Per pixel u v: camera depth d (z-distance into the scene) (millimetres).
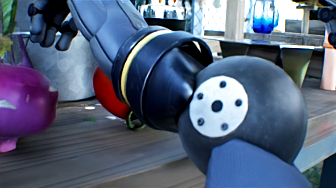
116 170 257
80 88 472
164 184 279
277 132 164
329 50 680
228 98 169
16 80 243
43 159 267
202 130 172
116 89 232
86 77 478
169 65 193
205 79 181
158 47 207
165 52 205
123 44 229
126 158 282
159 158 286
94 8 245
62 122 372
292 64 543
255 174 154
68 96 461
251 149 160
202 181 311
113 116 408
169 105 187
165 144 321
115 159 279
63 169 252
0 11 255
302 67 555
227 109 168
